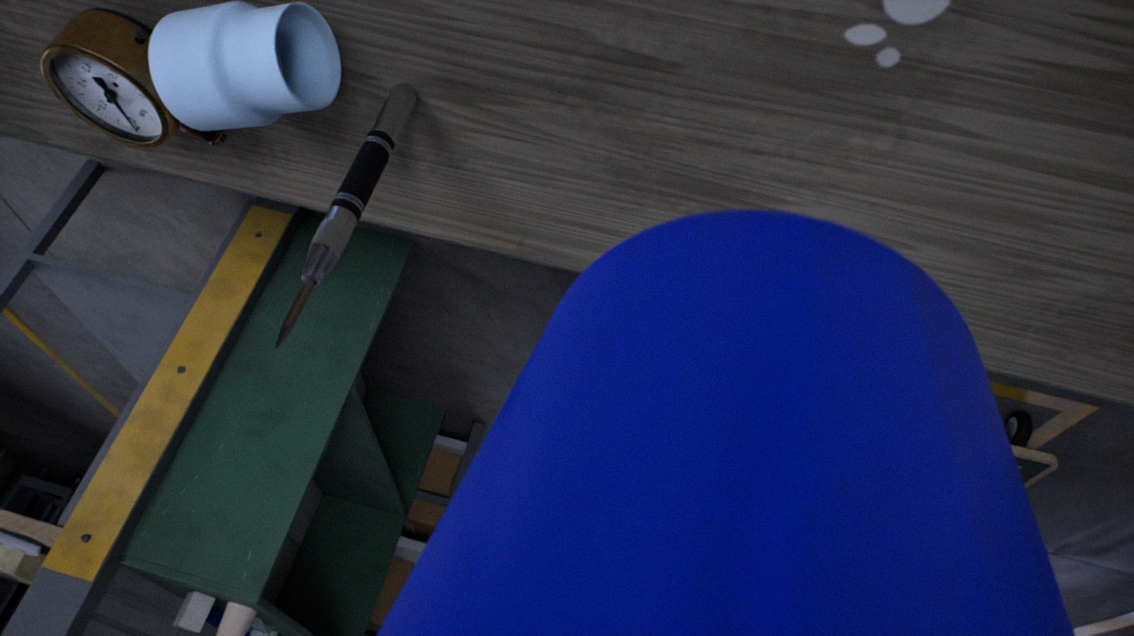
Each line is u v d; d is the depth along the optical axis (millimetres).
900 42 272
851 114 302
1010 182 309
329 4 325
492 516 74
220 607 1744
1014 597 65
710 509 64
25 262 1842
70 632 1421
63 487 5621
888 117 299
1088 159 291
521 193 396
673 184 361
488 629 61
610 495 68
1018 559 70
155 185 2022
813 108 305
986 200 320
